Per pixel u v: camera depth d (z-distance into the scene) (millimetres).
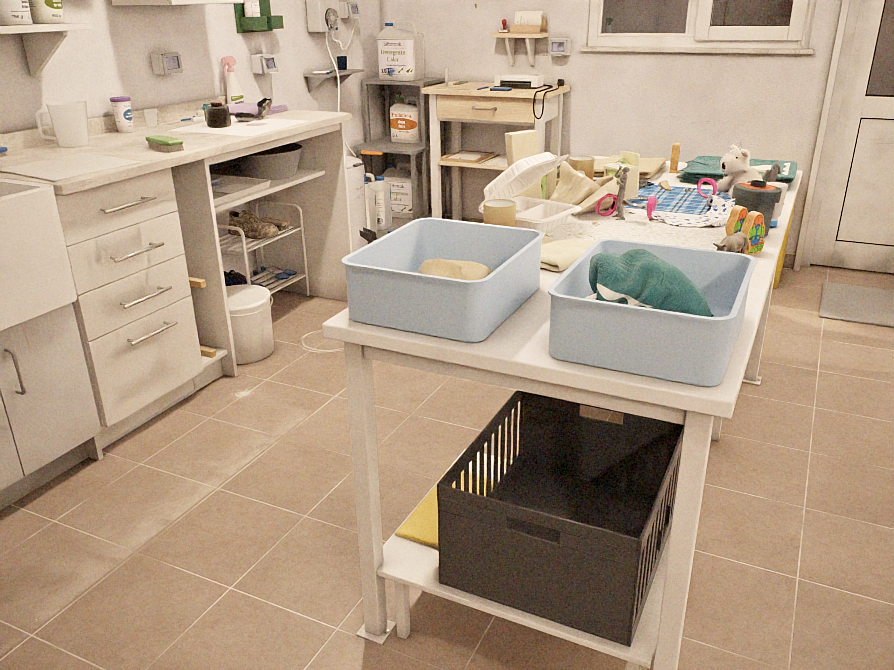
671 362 1220
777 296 3743
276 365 3128
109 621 1858
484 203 1897
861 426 2627
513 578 1570
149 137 2638
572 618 1540
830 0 3590
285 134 3001
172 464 2476
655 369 1236
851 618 1832
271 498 2300
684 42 3959
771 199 1865
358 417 1558
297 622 1844
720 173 2435
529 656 1740
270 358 3189
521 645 1769
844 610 1856
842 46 3694
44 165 2390
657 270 1297
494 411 2757
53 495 2332
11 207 2032
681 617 1390
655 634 1533
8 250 2045
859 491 2290
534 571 1538
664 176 2591
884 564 2001
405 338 1405
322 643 1783
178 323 2701
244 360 3135
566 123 4350
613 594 1471
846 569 1985
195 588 1956
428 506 1910
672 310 1288
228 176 3316
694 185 2465
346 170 3500
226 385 2973
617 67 4116
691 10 3890
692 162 2643
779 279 3914
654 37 4013
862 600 1885
